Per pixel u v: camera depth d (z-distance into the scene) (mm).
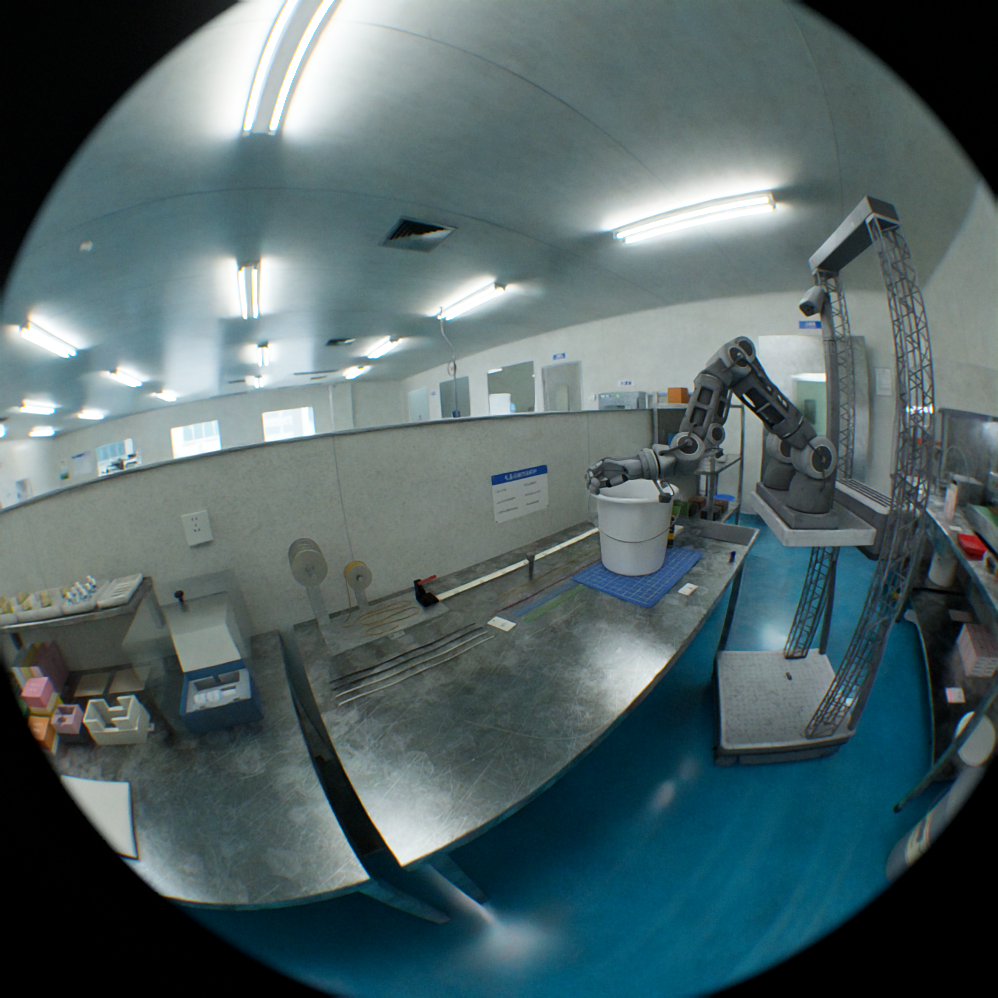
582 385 5398
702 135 903
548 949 229
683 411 2427
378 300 3290
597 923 316
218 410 6976
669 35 330
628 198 1642
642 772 920
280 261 1857
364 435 939
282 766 348
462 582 1112
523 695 601
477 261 2656
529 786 385
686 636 721
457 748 465
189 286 1561
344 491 914
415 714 543
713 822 603
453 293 3440
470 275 2972
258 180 910
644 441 2024
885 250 367
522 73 655
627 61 532
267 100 415
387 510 1012
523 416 1345
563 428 1509
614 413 1771
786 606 1760
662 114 825
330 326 3851
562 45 486
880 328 1976
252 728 410
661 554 1052
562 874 532
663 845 575
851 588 1680
